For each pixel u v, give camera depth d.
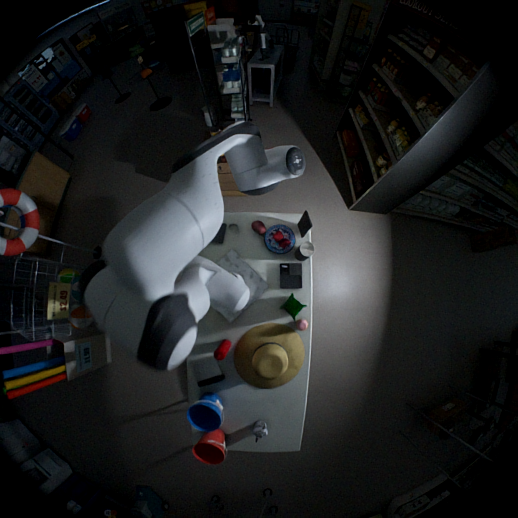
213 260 0.914
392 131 0.969
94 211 1.846
